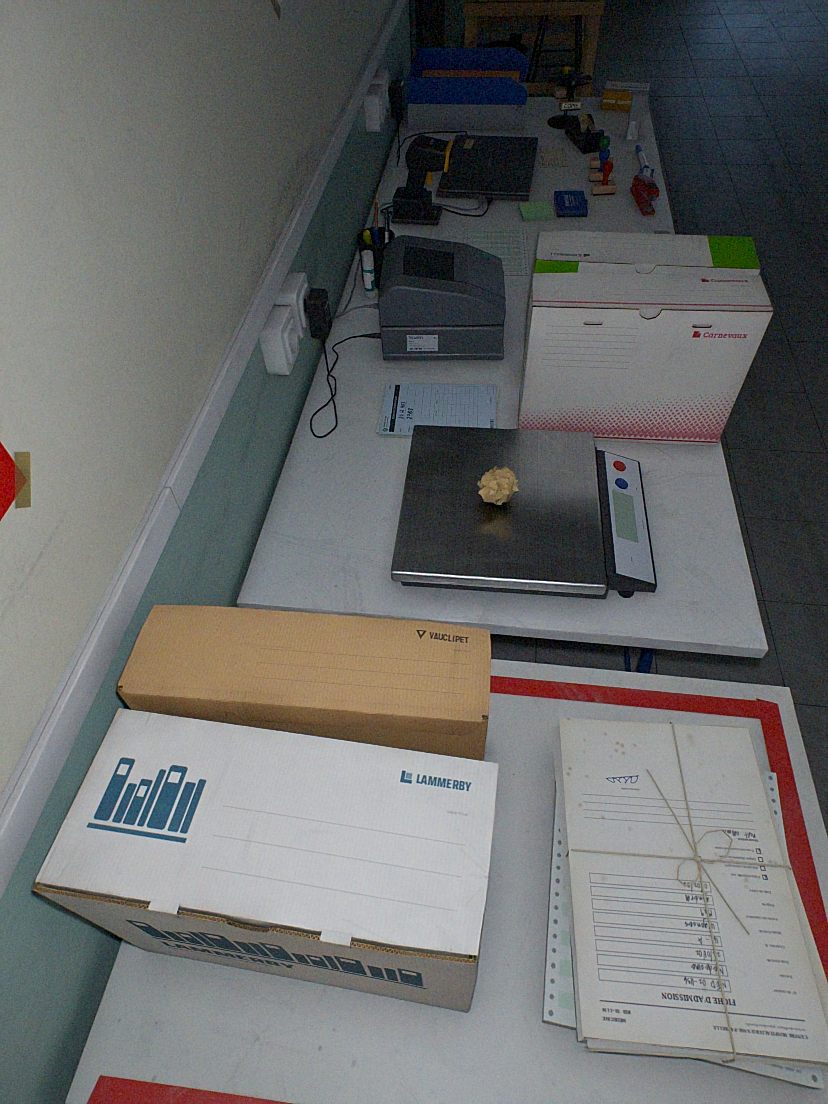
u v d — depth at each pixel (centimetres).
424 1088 65.0
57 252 57.4
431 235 168.7
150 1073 66.4
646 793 74.2
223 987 70.4
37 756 57.4
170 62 73.8
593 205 175.5
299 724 65.1
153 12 69.9
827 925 72.3
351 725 63.3
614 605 99.1
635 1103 64.0
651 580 98.6
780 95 406.7
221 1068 66.4
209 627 67.1
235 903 51.7
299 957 59.2
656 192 166.9
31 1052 62.8
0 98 50.3
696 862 69.8
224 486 96.1
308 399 130.6
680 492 112.6
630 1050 62.3
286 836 54.6
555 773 78.0
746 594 99.7
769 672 173.6
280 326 105.4
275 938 52.9
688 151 365.2
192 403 84.3
